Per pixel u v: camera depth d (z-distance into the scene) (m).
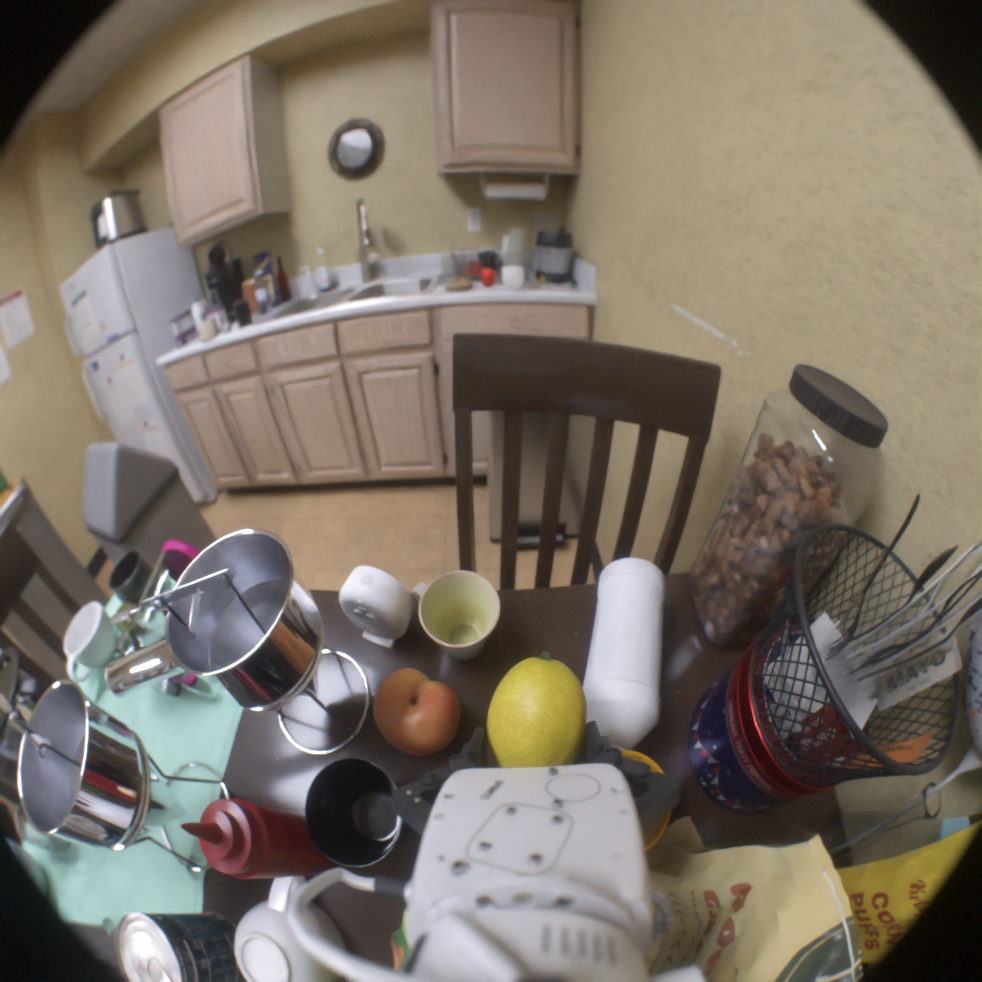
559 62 0.813
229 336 1.171
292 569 0.231
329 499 1.769
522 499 1.380
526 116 0.973
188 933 0.080
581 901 0.060
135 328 1.037
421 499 1.755
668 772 0.276
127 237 0.842
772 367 0.402
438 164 1.107
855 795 0.172
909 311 0.153
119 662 0.173
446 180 1.364
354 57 0.897
